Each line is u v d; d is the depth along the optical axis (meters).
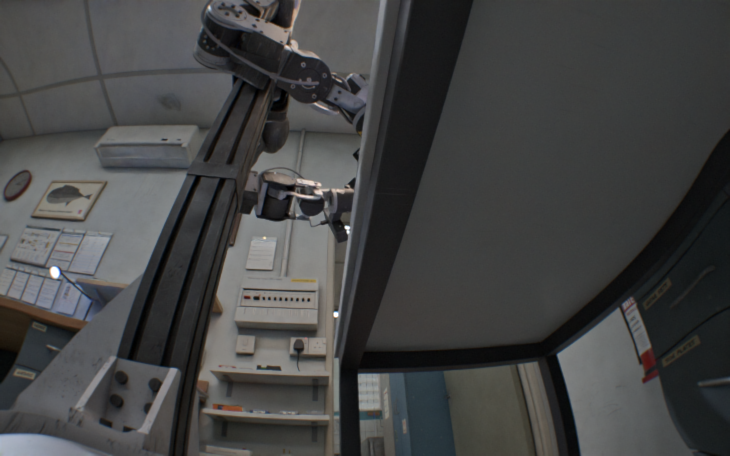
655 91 0.256
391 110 0.238
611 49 0.231
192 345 0.268
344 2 2.030
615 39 0.223
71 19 1.767
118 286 1.415
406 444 2.317
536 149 0.315
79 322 0.736
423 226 0.395
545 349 0.723
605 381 1.061
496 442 1.640
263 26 0.412
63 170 2.165
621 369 0.987
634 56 0.232
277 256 1.878
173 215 0.335
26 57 1.863
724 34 0.198
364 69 2.397
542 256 0.459
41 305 1.390
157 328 0.252
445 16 0.188
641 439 0.746
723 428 0.342
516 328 0.660
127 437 0.148
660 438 0.676
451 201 0.366
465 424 2.069
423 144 0.260
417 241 0.416
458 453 2.090
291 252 1.908
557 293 0.554
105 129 2.572
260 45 0.404
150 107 2.488
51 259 1.610
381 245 0.354
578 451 0.548
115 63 2.155
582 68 0.248
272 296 1.617
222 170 0.394
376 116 0.284
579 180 0.348
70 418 0.138
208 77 2.357
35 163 2.187
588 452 1.013
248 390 1.359
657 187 0.361
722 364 0.346
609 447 0.896
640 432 0.763
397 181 0.288
